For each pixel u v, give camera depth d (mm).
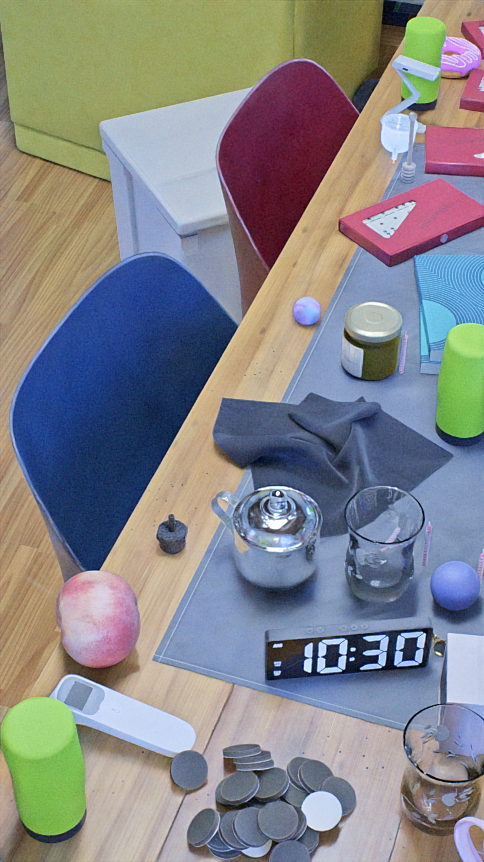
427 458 1505
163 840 1149
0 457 2618
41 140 3410
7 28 3248
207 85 3014
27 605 2335
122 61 3110
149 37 3025
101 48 3122
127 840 1148
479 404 1471
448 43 2222
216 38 2924
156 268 1773
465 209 1855
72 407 1676
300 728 1236
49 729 1073
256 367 1630
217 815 1139
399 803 1176
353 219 1836
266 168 2161
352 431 1495
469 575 1313
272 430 1540
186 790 1187
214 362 1880
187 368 1872
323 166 2293
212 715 1247
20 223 3238
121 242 2845
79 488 1712
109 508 1798
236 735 1230
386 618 1333
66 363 1651
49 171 3419
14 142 3530
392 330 1563
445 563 1330
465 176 1960
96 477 1756
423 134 2055
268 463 1497
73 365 1668
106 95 3199
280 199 2230
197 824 1146
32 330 2921
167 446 1908
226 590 1360
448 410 1490
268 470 1491
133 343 1789
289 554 1303
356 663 1269
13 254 3139
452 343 1444
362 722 1241
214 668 1286
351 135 2051
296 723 1240
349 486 1470
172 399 1882
